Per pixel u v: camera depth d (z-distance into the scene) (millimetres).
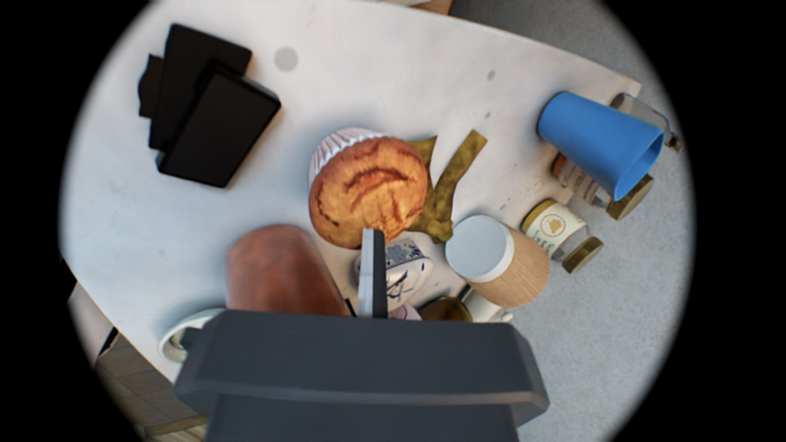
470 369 74
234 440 58
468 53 180
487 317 488
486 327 85
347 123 177
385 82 169
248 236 193
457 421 66
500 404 70
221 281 221
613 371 422
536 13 430
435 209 271
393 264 271
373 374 72
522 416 82
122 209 145
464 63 184
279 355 73
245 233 200
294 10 122
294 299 158
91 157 119
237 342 75
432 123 208
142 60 106
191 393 70
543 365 557
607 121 207
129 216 150
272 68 136
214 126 129
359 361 74
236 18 114
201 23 108
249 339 76
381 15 141
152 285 191
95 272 160
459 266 308
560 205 384
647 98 319
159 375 1535
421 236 312
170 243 176
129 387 1482
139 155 132
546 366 551
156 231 165
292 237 199
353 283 316
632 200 266
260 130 145
